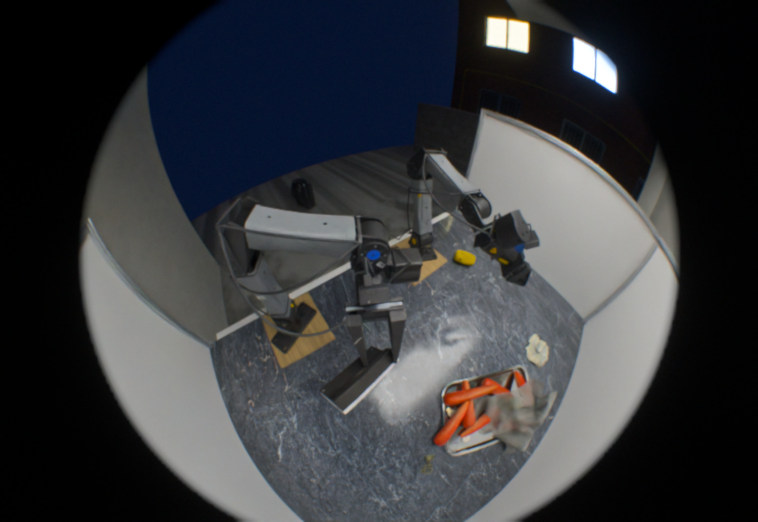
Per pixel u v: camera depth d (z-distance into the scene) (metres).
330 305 0.632
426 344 0.543
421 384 0.453
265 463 0.213
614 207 0.281
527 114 2.687
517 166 0.634
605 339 0.276
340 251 0.279
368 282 0.267
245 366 0.436
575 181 0.419
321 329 0.554
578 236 0.490
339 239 0.262
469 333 0.562
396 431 0.352
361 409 0.398
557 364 0.415
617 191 0.244
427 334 0.567
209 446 0.124
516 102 2.768
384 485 0.218
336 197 2.648
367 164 3.644
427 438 0.330
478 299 0.657
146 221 0.428
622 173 1.145
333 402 0.218
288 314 0.422
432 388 0.442
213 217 2.382
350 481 0.224
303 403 0.392
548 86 1.716
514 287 0.691
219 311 1.104
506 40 1.565
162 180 0.623
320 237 0.255
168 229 0.683
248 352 0.472
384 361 0.292
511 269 0.377
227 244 0.214
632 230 0.213
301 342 0.517
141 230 0.375
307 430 0.333
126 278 0.130
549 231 0.623
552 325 0.540
